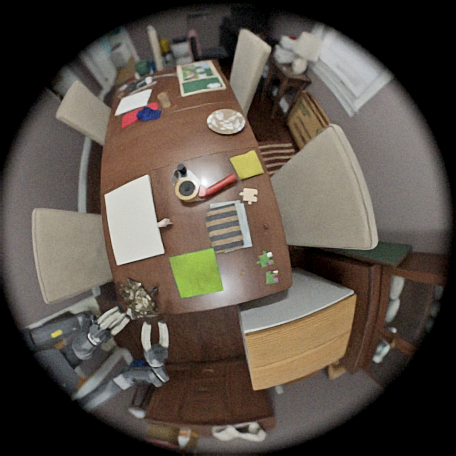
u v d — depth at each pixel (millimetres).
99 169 1326
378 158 559
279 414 554
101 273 576
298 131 1214
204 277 555
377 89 287
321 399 546
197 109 587
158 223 513
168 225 562
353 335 603
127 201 545
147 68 674
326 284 769
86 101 417
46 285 255
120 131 576
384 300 460
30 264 478
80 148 1163
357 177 270
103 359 892
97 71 886
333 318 535
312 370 518
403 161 374
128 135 576
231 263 561
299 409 538
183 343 1271
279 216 572
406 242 462
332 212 394
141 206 545
